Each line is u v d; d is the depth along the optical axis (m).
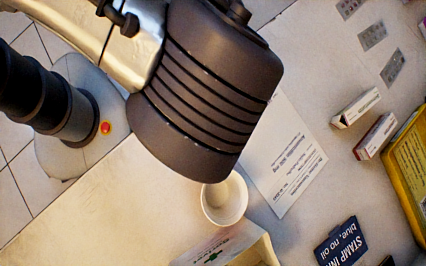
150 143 0.215
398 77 0.763
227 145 0.219
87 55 0.226
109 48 0.214
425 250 0.733
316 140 0.729
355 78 0.749
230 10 0.224
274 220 0.708
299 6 0.744
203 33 0.196
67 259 0.658
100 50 0.217
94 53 0.220
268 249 0.539
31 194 1.503
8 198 1.487
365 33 0.759
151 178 0.687
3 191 1.486
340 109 0.739
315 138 0.729
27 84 0.678
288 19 0.739
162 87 0.209
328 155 0.730
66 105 0.954
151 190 0.686
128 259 0.672
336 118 0.707
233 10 0.223
